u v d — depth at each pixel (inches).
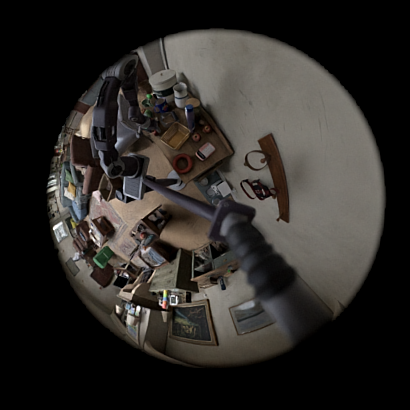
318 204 6.43
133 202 42.56
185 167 19.61
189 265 54.36
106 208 33.75
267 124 7.34
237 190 42.13
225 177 46.47
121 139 16.94
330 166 3.06
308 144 4.41
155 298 25.90
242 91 5.22
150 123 8.65
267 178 15.78
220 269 38.86
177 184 44.57
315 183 5.94
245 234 2.35
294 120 3.97
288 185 11.17
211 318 16.99
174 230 57.35
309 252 10.38
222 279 39.67
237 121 11.21
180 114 14.19
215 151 20.13
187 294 30.52
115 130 2.75
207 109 13.89
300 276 16.71
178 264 46.18
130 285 29.45
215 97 9.01
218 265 41.73
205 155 18.84
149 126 8.90
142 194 12.99
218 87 6.42
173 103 12.09
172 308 25.37
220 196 57.90
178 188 47.23
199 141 18.29
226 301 26.51
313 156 4.62
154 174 42.45
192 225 59.71
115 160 4.94
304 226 10.81
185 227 58.82
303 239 12.03
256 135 10.55
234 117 10.86
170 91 8.02
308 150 4.83
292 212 13.23
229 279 40.37
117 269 34.91
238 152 19.07
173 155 17.81
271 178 14.56
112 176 5.59
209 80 5.50
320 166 4.32
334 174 2.88
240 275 39.48
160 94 7.64
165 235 56.72
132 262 56.20
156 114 12.08
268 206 22.37
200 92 9.48
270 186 16.41
